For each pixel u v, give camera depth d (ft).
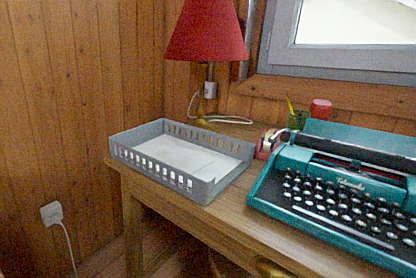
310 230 1.373
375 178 1.610
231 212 1.591
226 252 1.726
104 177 3.882
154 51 4.018
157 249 4.210
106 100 3.534
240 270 2.252
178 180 1.752
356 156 1.687
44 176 3.102
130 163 2.140
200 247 4.244
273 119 3.191
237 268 2.272
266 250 1.350
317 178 1.581
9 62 2.495
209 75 3.650
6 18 2.383
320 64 2.675
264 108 3.237
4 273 3.021
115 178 4.073
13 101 2.614
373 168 1.601
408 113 2.251
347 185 1.512
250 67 3.166
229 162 2.140
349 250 1.257
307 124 2.019
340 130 1.870
